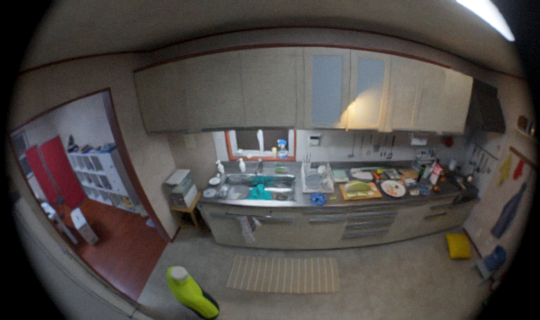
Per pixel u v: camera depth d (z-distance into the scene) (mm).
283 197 1817
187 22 987
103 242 1819
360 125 1469
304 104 1445
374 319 1052
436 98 1242
